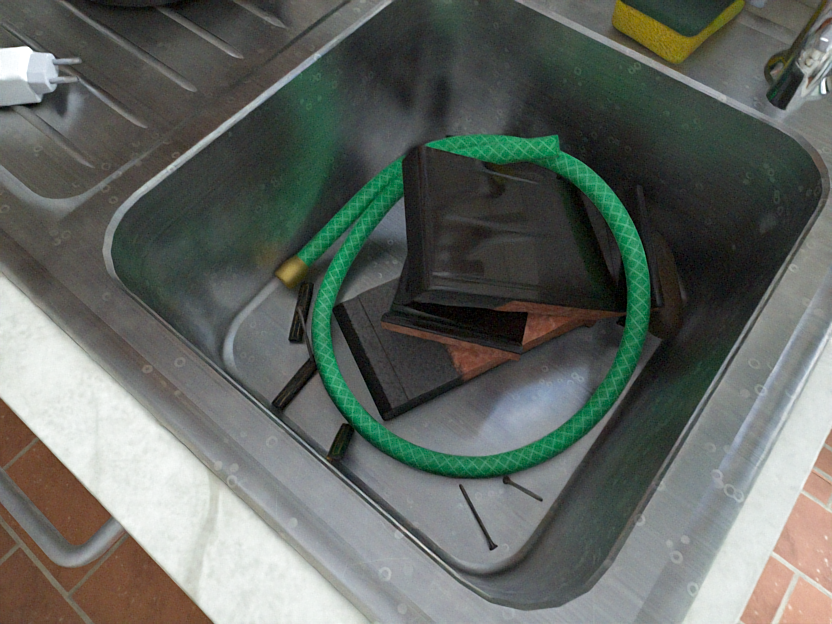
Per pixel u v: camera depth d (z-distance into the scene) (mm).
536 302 406
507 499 441
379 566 262
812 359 308
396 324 414
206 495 279
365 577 259
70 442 290
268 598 258
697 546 265
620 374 436
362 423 450
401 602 255
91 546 323
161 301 399
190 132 383
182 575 262
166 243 399
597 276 443
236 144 403
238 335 504
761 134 399
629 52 422
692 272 512
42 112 400
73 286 329
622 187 509
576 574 285
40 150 384
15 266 333
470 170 407
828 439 1197
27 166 378
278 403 470
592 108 473
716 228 471
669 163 462
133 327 317
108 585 1070
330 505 274
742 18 435
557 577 308
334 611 256
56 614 1048
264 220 472
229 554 266
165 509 276
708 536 267
